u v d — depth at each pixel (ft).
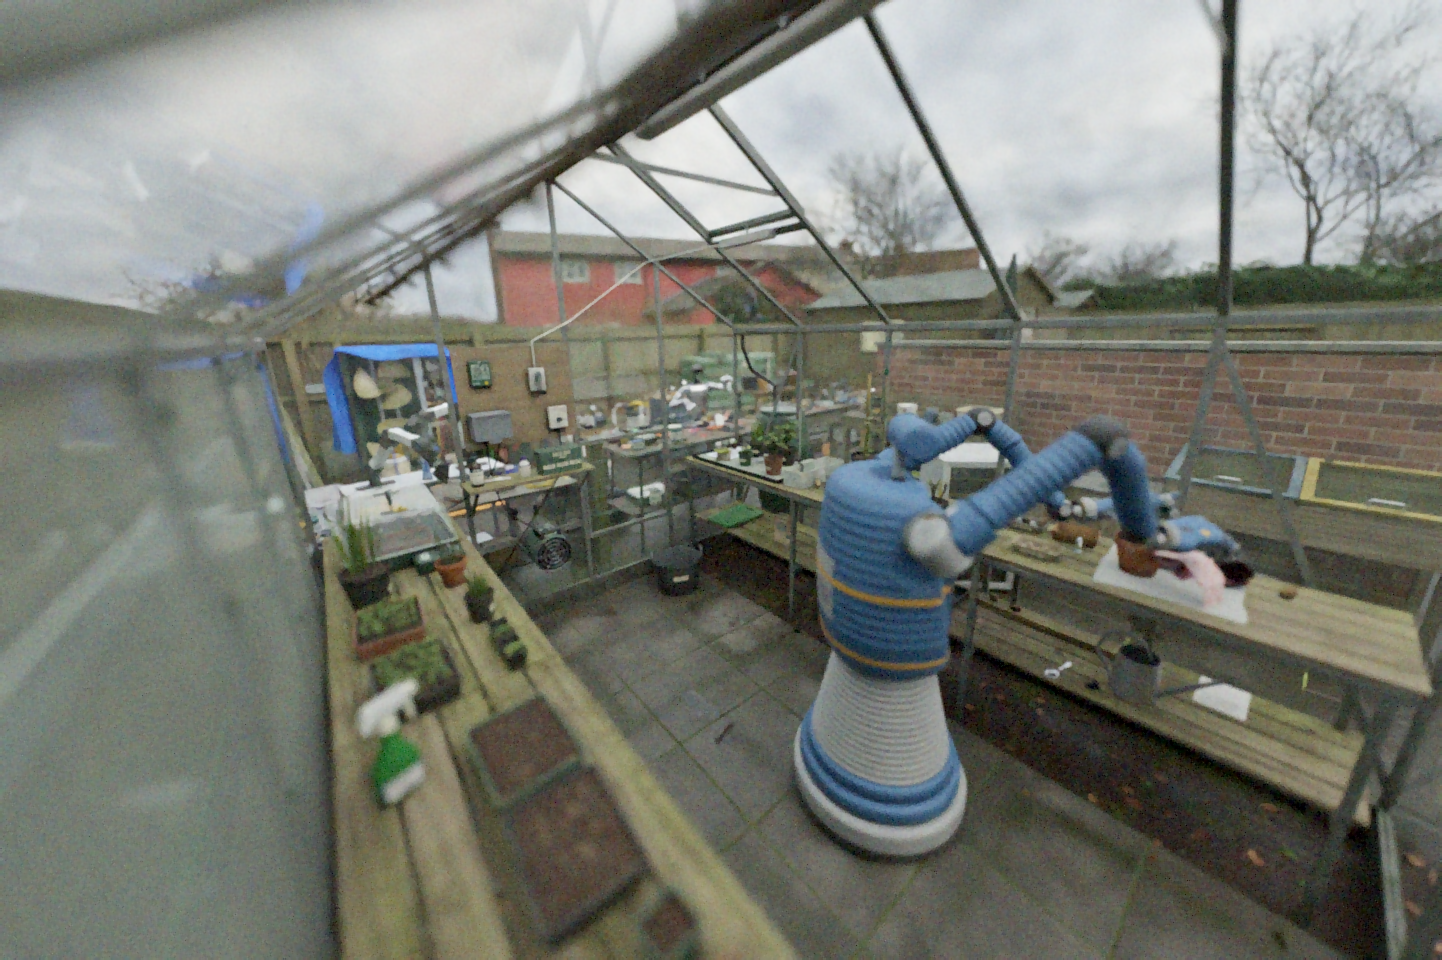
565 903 2.329
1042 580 5.588
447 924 2.388
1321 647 4.195
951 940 4.381
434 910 2.448
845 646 4.892
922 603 4.407
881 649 4.626
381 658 4.382
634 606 9.824
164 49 0.453
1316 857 4.968
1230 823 5.327
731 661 8.127
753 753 6.362
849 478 4.809
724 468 10.039
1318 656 4.086
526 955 2.261
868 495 4.453
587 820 2.719
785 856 5.115
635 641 8.721
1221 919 4.480
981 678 7.581
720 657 8.233
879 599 4.467
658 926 2.165
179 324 1.825
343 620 4.989
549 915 2.283
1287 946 4.276
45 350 1.156
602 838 2.631
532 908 2.298
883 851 4.960
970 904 4.648
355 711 3.768
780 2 0.647
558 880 2.433
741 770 6.123
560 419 8.871
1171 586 5.202
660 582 10.183
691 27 0.761
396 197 2.163
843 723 5.220
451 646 4.525
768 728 6.753
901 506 4.303
